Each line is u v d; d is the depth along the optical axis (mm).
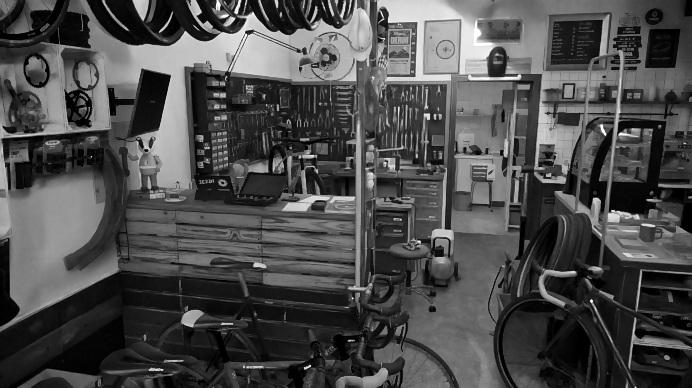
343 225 2869
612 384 2653
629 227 3060
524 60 5777
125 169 3207
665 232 2967
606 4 5487
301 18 2412
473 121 8439
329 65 6332
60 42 2466
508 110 8275
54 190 2747
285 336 3094
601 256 2764
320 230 2908
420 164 6271
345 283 2934
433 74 6057
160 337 2558
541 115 5854
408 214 4623
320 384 1441
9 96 2431
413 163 6301
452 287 4596
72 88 2774
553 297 2437
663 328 2217
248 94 4615
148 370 1482
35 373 2654
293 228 2946
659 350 2645
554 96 5599
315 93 6404
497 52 5681
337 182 6339
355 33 2288
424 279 4799
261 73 5548
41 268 2684
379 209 4620
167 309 3289
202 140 4128
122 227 3224
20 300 2562
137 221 3201
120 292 3300
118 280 3259
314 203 2962
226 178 3195
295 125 6568
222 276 3121
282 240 2976
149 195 3215
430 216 5884
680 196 5225
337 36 6163
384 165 6231
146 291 3284
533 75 5785
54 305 2741
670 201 5177
